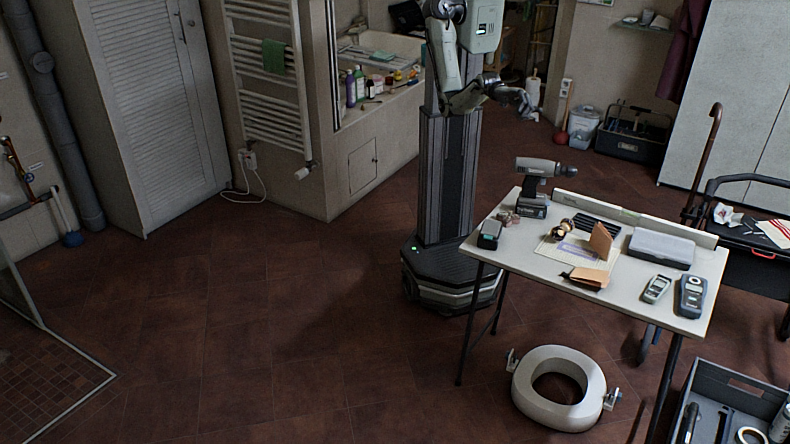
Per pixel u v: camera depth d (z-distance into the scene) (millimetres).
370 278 3085
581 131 4387
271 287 3025
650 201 3712
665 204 3683
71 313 2864
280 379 2525
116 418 2359
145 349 2668
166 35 3049
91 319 2830
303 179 3439
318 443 2264
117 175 3162
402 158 4060
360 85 3594
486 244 1987
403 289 3012
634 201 3712
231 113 3502
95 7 2691
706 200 2092
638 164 4115
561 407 2283
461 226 2906
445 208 2798
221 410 2391
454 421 2347
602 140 4180
